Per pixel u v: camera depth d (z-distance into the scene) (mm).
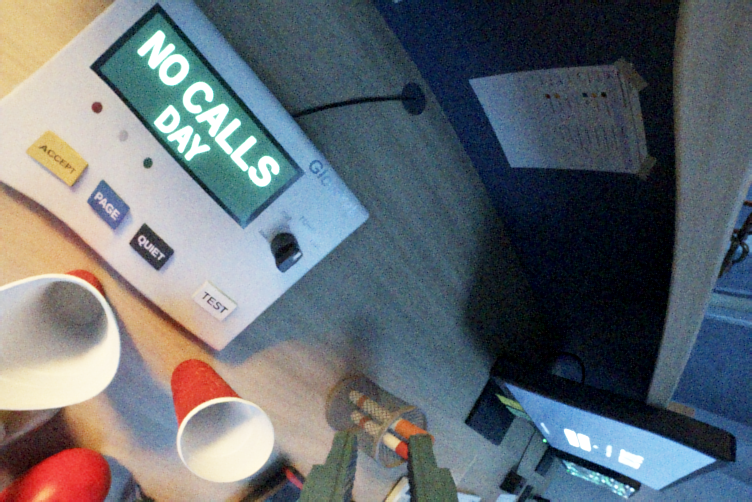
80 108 164
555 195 480
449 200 509
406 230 461
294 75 327
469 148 512
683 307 183
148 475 268
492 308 633
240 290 277
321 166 258
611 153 355
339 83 363
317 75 344
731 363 1292
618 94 286
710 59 86
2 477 200
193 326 273
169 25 165
